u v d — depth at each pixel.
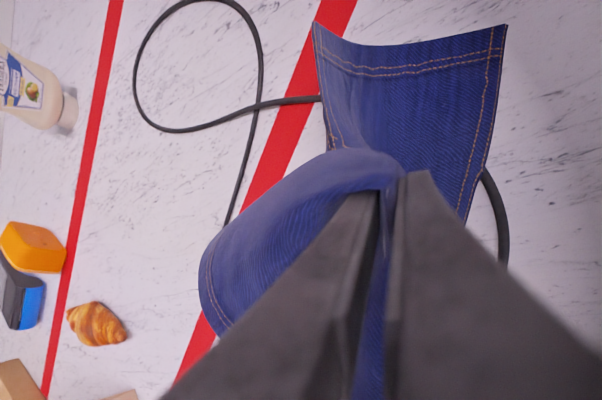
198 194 0.309
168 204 0.333
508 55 0.174
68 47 0.406
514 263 0.181
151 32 0.318
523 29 0.169
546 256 0.174
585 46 0.158
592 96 0.158
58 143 0.443
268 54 0.253
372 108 0.201
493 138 0.181
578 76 0.160
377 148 0.206
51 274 0.494
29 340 0.565
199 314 0.325
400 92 0.197
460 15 0.184
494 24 0.176
